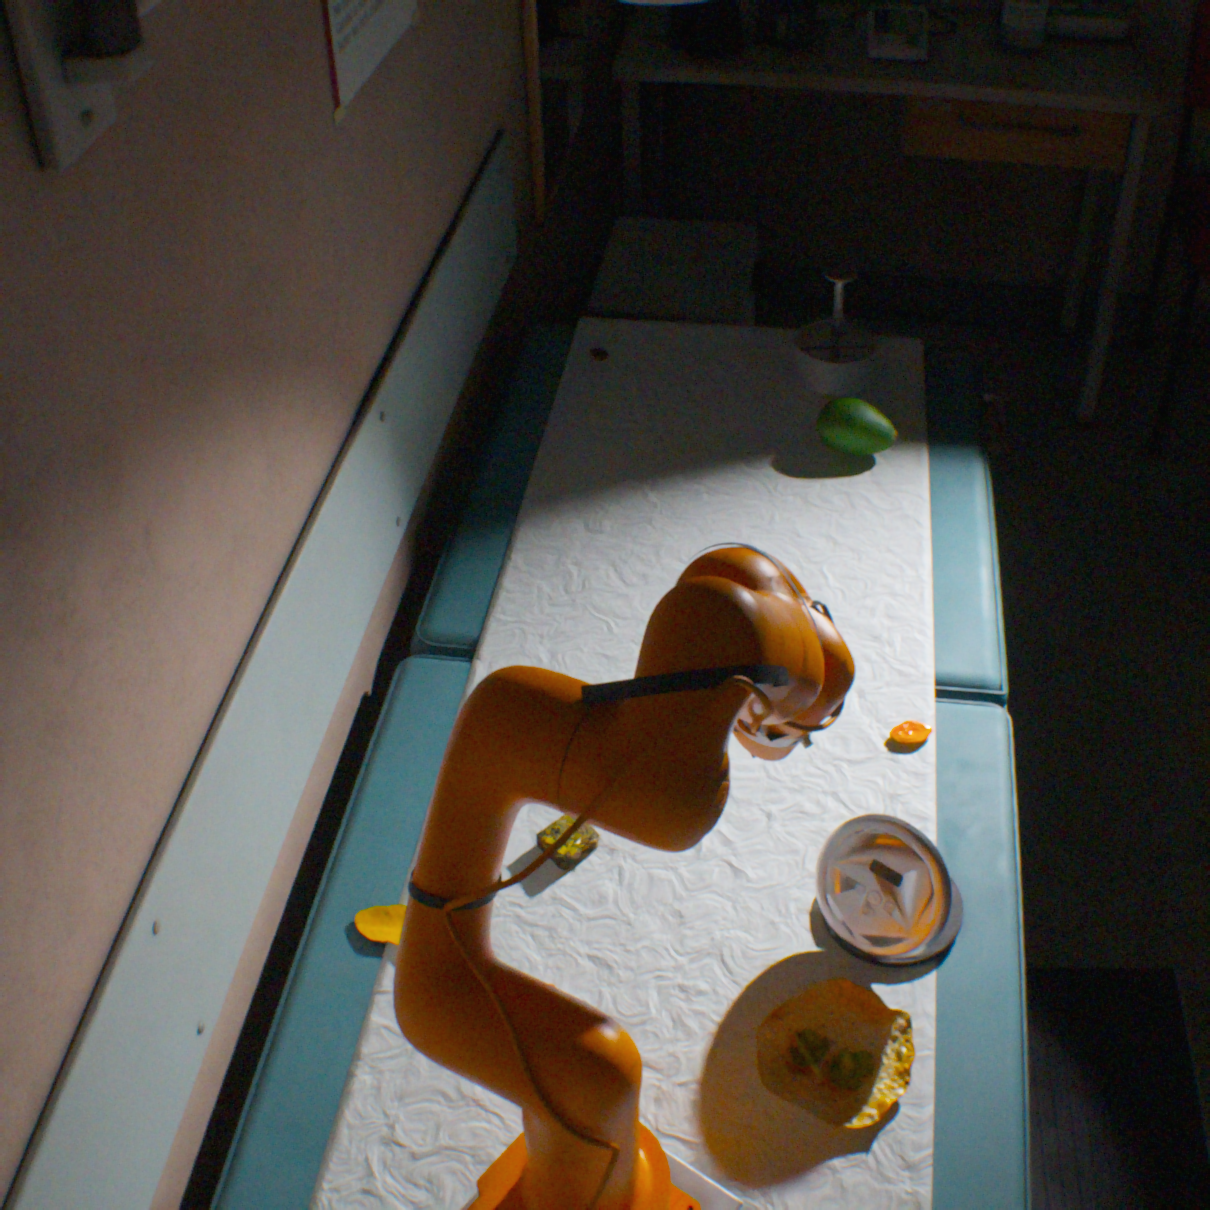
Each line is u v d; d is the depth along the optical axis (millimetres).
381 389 1493
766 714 876
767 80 2621
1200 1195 1527
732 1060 1189
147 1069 1024
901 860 1221
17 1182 844
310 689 1347
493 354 2056
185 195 1003
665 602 854
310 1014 1235
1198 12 2717
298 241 1242
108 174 885
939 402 1893
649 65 2653
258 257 1154
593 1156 912
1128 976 1760
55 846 895
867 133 3105
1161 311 3254
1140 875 2155
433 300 1662
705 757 828
